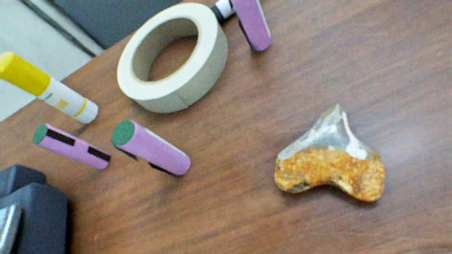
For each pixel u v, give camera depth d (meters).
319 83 0.184
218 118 0.210
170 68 0.264
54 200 0.215
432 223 0.125
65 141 0.203
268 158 0.177
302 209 0.154
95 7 1.078
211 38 0.217
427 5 0.174
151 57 0.278
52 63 0.905
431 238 0.123
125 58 0.261
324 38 0.199
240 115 0.202
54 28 0.990
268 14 0.236
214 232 0.171
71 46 1.046
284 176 0.154
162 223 0.191
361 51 0.181
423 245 0.123
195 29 0.256
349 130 0.155
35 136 0.196
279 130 0.182
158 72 0.269
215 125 0.208
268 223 0.159
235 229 0.166
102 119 0.276
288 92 0.192
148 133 0.161
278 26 0.224
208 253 0.167
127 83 0.241
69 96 0.255
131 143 0.150
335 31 0.197
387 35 0.177
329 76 0.183
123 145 0.149
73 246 0.219
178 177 0.202
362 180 0.134
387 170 0.143
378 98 0.162
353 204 0.144
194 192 0.190
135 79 0.239
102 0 1.062
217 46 0.218
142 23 1.194
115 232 0.206
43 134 0.191
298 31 0.212
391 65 0.167
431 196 0.129
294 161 0.154
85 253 0.210
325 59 0.190
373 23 0.186
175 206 0.192
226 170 0.186
